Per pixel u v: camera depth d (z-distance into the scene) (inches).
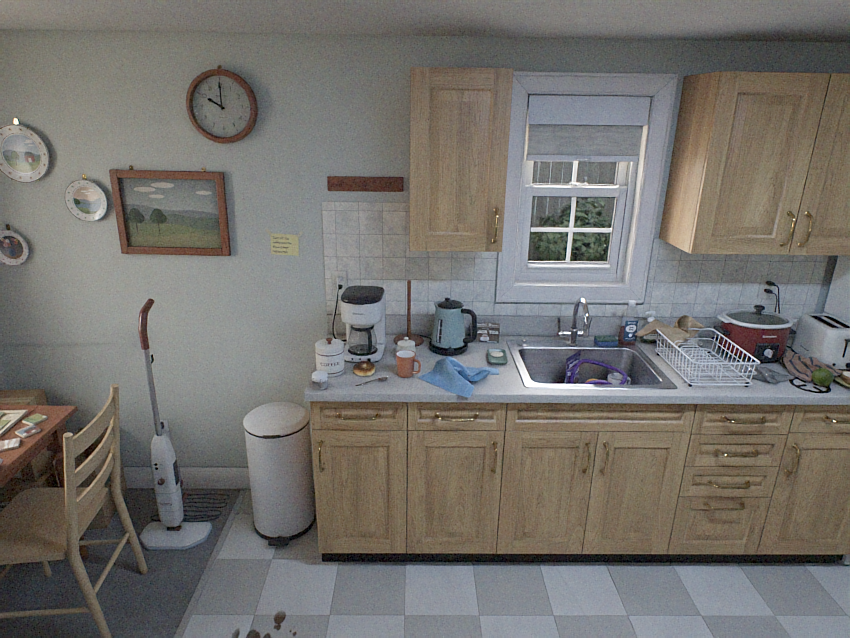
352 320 93.81
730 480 93.78
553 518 95.98
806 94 84.26
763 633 88.66
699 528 96.99
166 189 100.06
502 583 97.45
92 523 108.31
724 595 95.61
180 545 103.49
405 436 90.30
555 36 91.32
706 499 94.95
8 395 107.85
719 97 84.23
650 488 94.14
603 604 93.53
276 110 96.13
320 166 99.28
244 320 108.73
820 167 87.78
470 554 101.33
